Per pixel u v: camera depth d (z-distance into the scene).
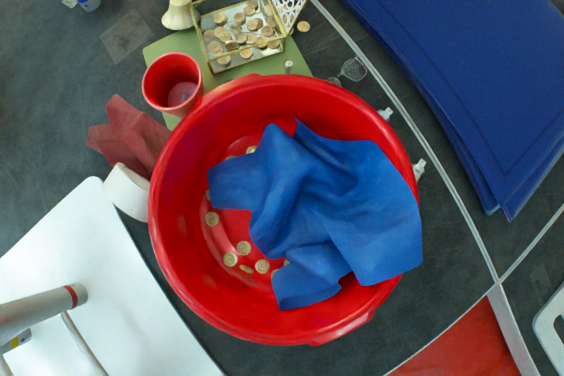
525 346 0.541
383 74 0.598
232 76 0.593
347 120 0.490
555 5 0.631
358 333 0.549
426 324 0.550
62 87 0.595
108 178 0.483
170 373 0.529
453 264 0.562
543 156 0.537
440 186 0.577
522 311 0.549
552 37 0.576
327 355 0.545
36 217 0.566
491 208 0.547
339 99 0.451
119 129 0.581
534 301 0.551
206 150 0.530
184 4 0.537
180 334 0.538
